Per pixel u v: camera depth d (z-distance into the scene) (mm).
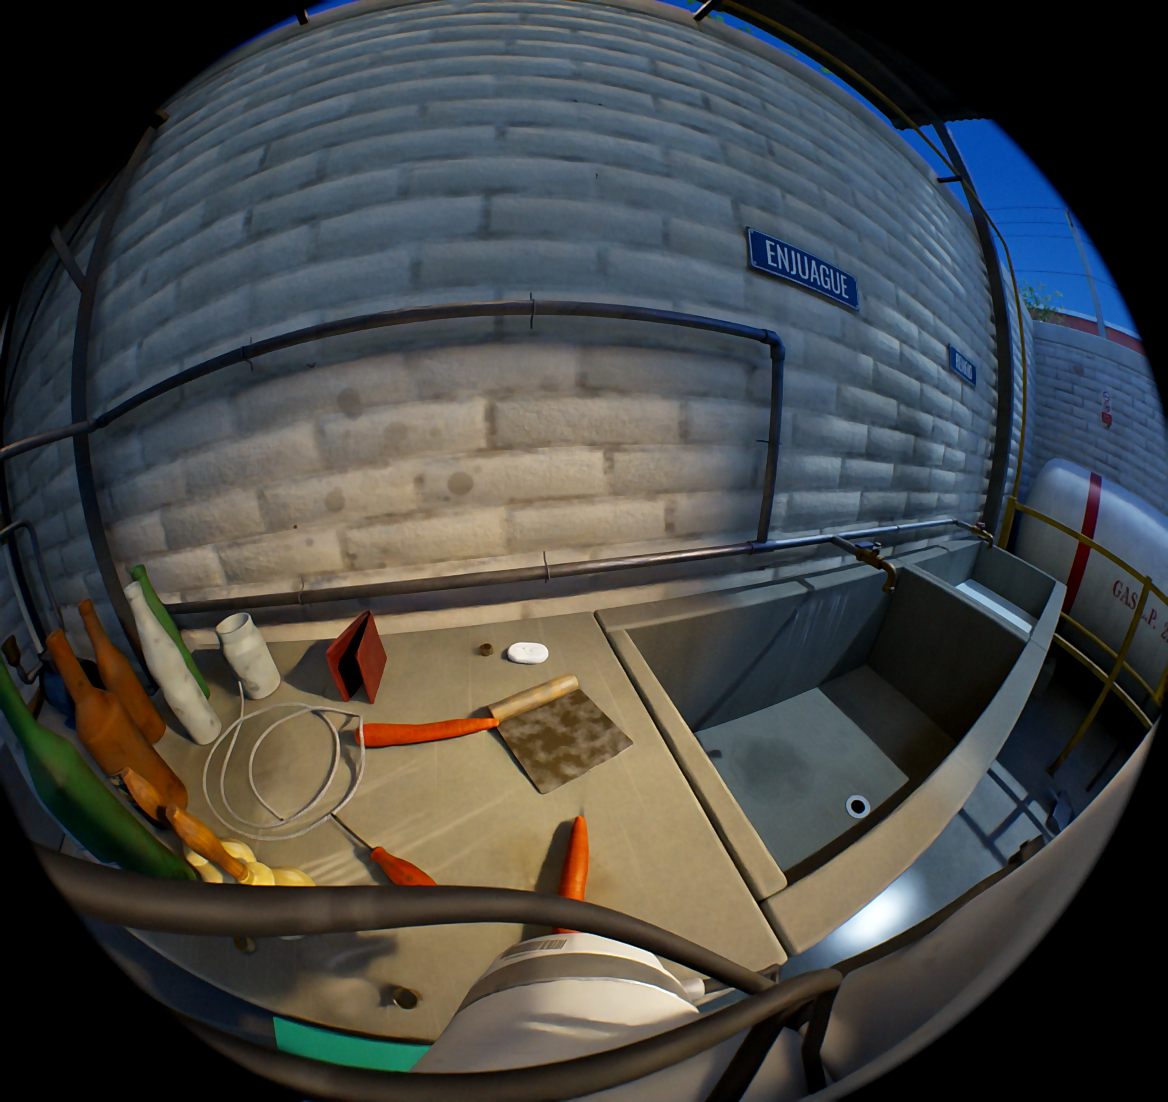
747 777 647
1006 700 282
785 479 665
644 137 349
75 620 358
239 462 429
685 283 481
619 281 466
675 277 475
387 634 587
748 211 434
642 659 528
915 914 369
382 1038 69
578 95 286
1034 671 297
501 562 602
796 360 571
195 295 287
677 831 276
